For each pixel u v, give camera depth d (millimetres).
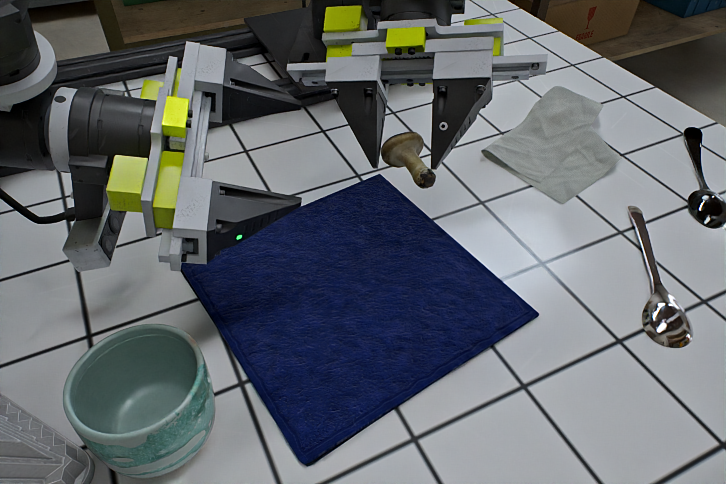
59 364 443
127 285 502
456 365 439
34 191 593
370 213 566
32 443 354
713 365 450
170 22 1469
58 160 372
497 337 458
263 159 639
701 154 655
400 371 434
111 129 369
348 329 462
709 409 423
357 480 381
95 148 370
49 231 550
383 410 410
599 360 452
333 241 536
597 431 408
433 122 420
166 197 363
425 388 431
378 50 427
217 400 422
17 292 495
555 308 489
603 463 392
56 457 363
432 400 424
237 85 437
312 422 403
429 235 544
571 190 604
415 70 435
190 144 395
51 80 347
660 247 545
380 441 400
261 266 512
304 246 531
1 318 475
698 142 665
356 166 632
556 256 534
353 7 436
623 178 622
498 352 456
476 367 445
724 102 2327
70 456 373
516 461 392
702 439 406
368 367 436
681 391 433
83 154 368
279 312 474
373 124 433
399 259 520
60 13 2867
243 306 478
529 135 664
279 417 406
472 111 416
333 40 442
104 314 479
